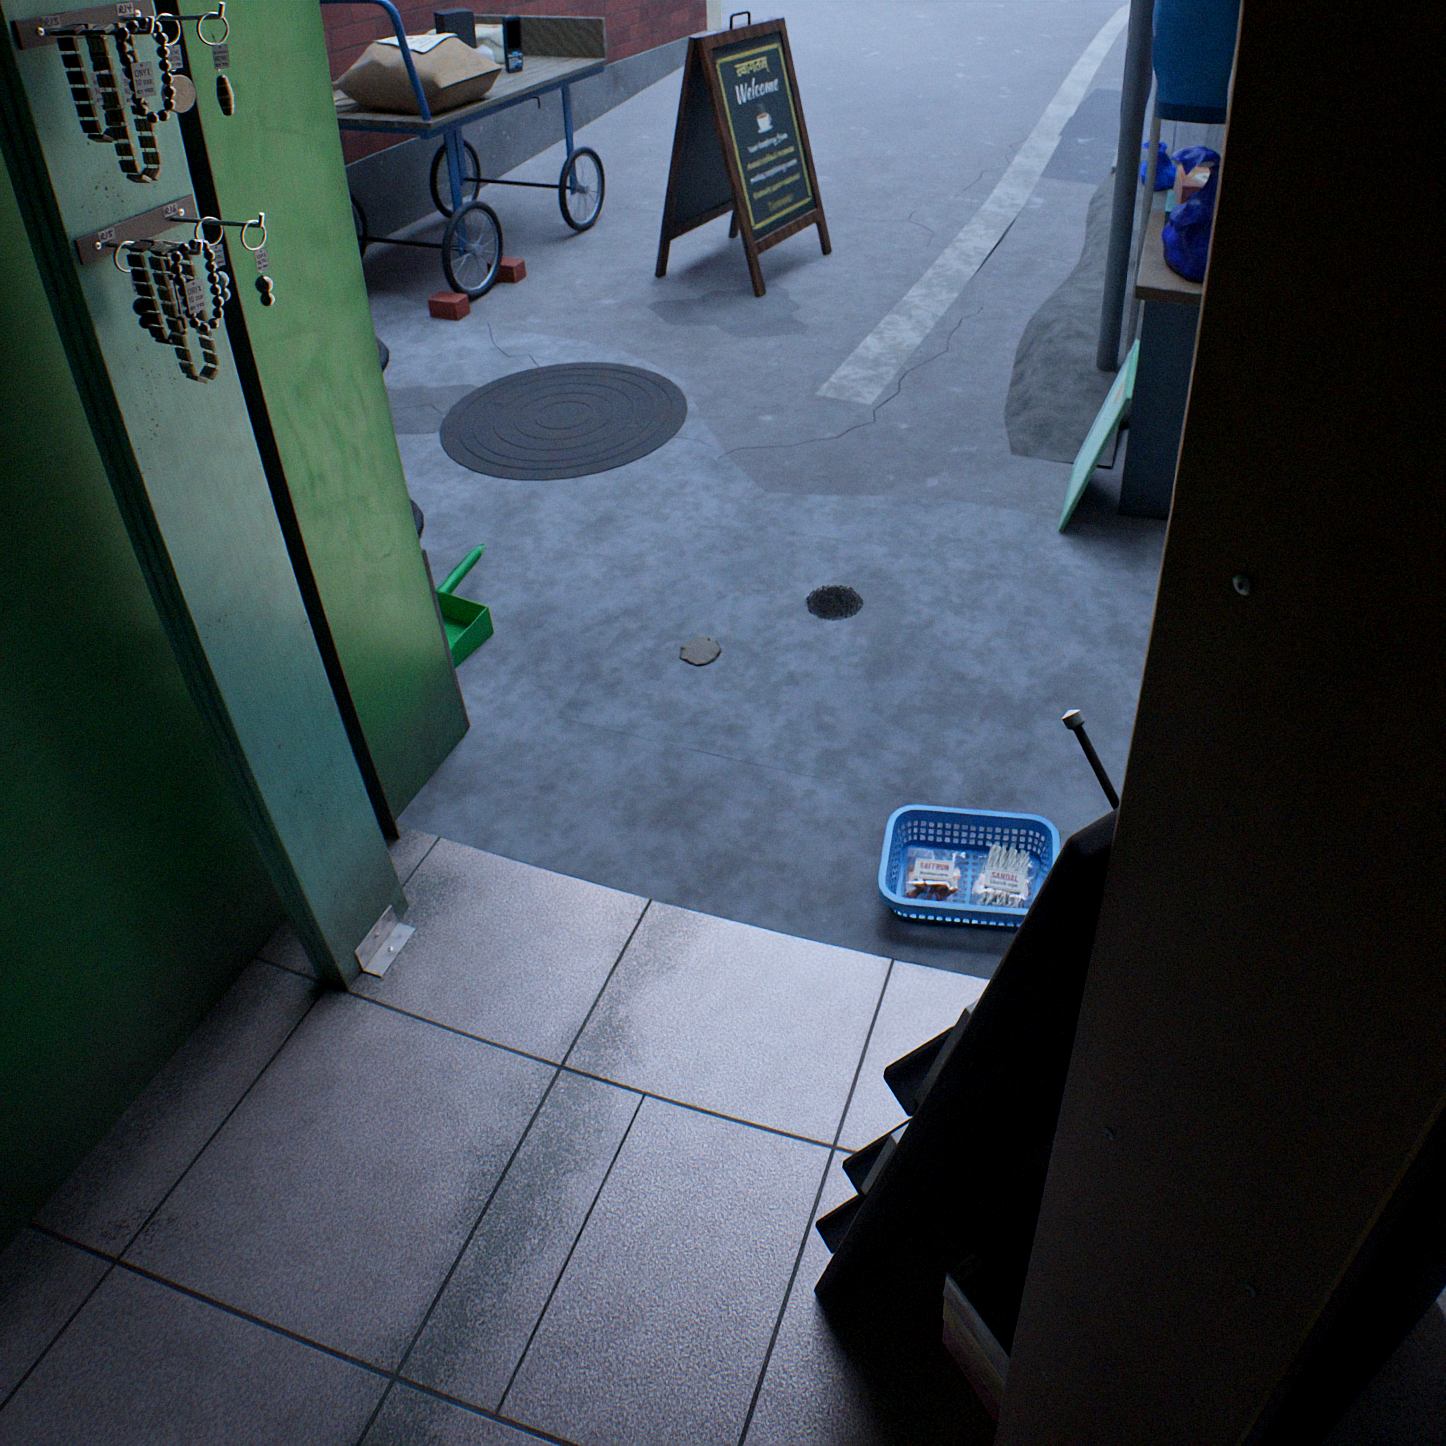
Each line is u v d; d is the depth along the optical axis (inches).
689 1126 44.30
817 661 73.26
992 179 173.21
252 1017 46.49
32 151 29.62
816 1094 46.14
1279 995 12.36
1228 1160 14.02
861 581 81.51
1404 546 9.58
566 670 70.86
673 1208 40.99
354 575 53.22
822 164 177.59
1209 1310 15.43
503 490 90.01
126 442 34.28
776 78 132.47
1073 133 194.44
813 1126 44.75
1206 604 11.88
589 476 92.73
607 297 128.47
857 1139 44.32
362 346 51.92
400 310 122.99
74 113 30.47
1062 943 16.94
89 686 39.19
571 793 61.39
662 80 220.47
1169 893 13.68
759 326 122.39
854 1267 36.30
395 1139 42.29
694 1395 34.93
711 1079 46.42
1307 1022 12.05
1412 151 8.58
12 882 36.24
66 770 38.32
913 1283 38.95
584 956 51.74
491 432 98.42
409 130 114.11
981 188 169.48
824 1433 34.15
